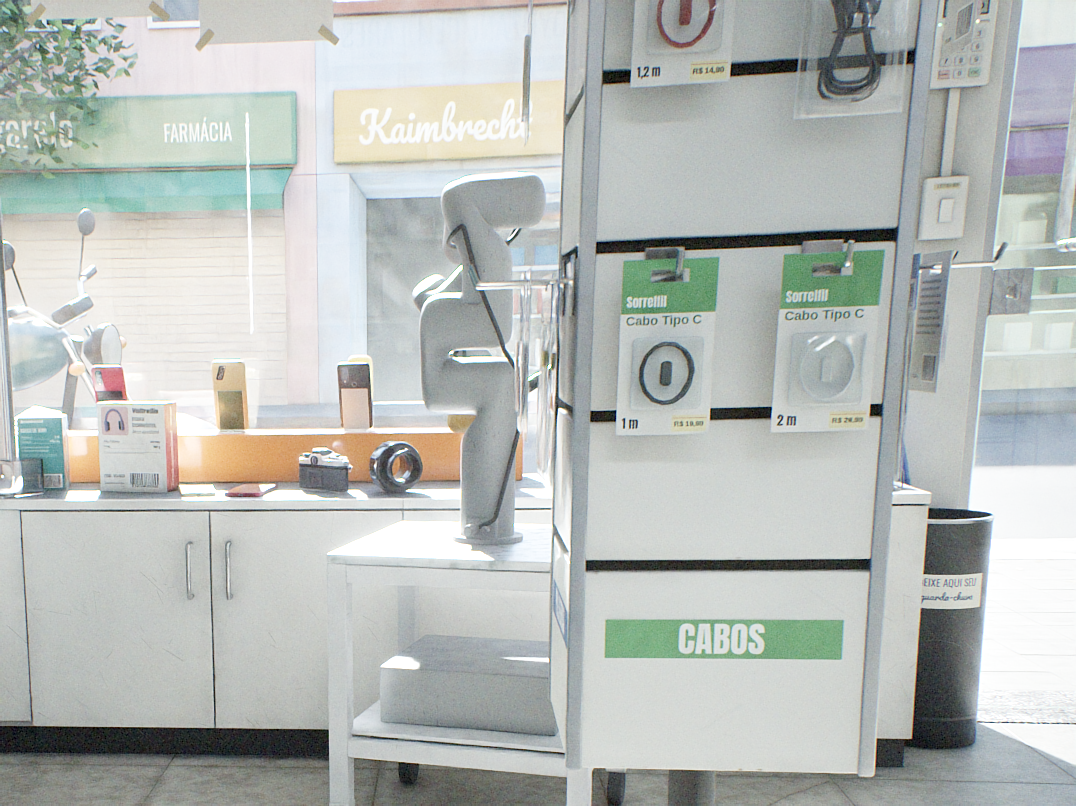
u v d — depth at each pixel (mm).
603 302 1250
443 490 3103
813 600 1281
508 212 2459
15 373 4917
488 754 2427
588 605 1302
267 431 3395
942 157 3118
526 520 2946
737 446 1262
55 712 3133
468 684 2498
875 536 1263
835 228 1221
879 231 1225
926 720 3137
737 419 1260
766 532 1274
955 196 3112
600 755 1328
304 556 3008
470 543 2536
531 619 2985
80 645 3097
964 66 3070
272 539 3008
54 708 3131
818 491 1263
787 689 1299
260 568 3023
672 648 1302
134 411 3139
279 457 3322
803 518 1268
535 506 2936
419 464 3040
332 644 2487
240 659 3066
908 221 1213
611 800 2786
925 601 3094
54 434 3194
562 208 1475
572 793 2388
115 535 3042
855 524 1265
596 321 1254
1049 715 3389
